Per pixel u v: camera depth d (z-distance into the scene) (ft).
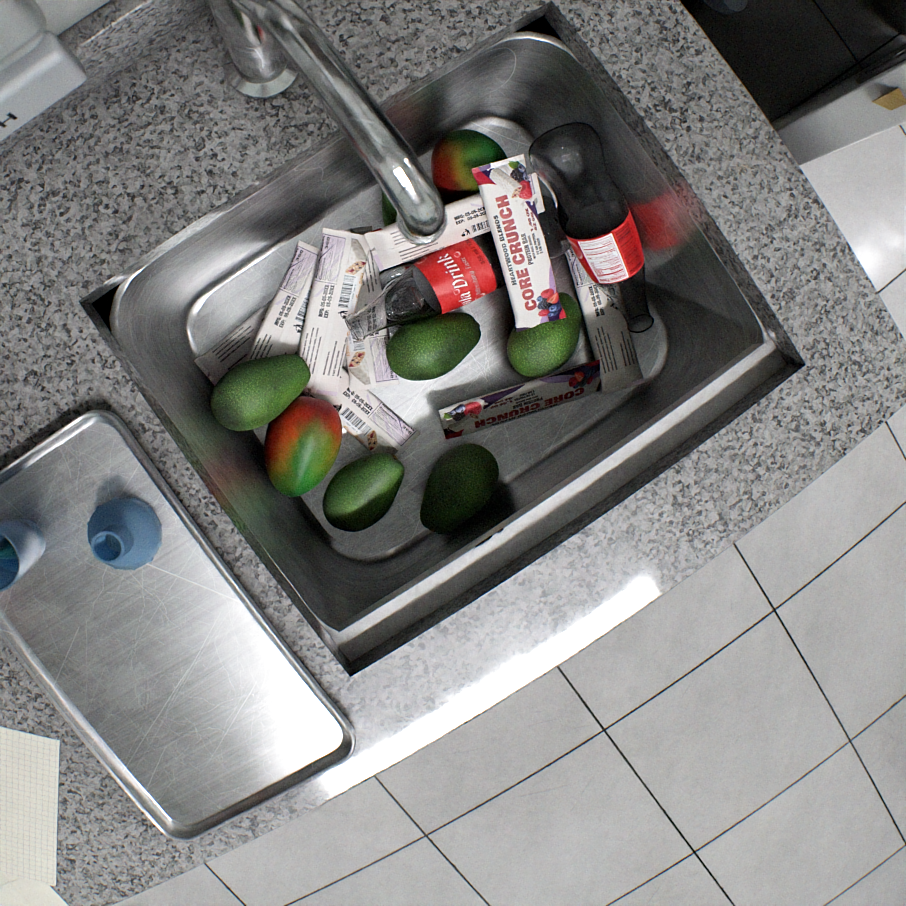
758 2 4.835
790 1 4.836
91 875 1.806
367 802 4.730
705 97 1.848
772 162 1.845
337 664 1.820
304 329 2.335
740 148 1.845
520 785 4.733
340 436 2.313
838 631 4.753
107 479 1.815
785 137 1.957
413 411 2.471
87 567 1.811
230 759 1.802
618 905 4.712
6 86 1.085
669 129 1.846
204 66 1.847
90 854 1.808
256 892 4.714
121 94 1.846
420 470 2.467
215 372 2.437
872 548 4.764
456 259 2.264
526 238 2.197
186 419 2.037
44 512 1.813
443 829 4.726
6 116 1.140
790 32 4.831
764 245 1.841
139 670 1.806
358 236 2.294
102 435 1.817
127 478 1.815
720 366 2.138
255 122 1.845
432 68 1.848
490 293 2.478
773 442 1.831
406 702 1.818
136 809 1.811
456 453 2.336
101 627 1.808
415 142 2.383
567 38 1.918
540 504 1.927
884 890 4.707
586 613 1.823
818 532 4.767
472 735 4.740
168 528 1.813
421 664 1.820
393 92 1.846
